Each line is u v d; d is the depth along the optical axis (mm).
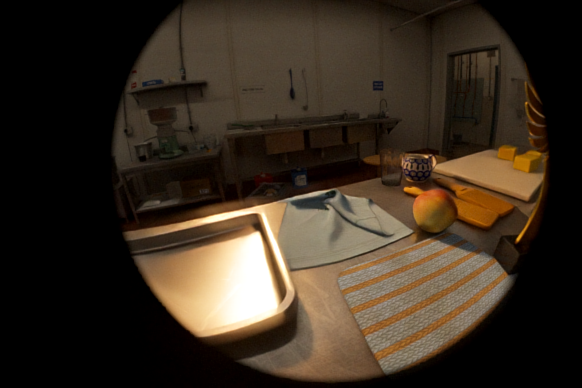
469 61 4587
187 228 351
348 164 3479
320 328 200
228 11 2190
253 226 404
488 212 375
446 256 286
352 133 2709
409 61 3531
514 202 421
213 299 233
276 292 248
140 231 379
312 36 2712
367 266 284
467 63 4752
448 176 622
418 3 2973
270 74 2610
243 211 474
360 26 2971
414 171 568
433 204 332
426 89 3872
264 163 2866
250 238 366
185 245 342
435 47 3592
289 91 2773
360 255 313
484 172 585
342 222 398
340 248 329
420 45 3556
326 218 422
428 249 306
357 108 3303
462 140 5344
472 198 440
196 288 248
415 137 4044
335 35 2845
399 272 267
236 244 349
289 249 332
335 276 274
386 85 3439
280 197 2045
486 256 272
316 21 2678
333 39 2849
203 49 2193
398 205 464
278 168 2973
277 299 237
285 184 2384
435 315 197
